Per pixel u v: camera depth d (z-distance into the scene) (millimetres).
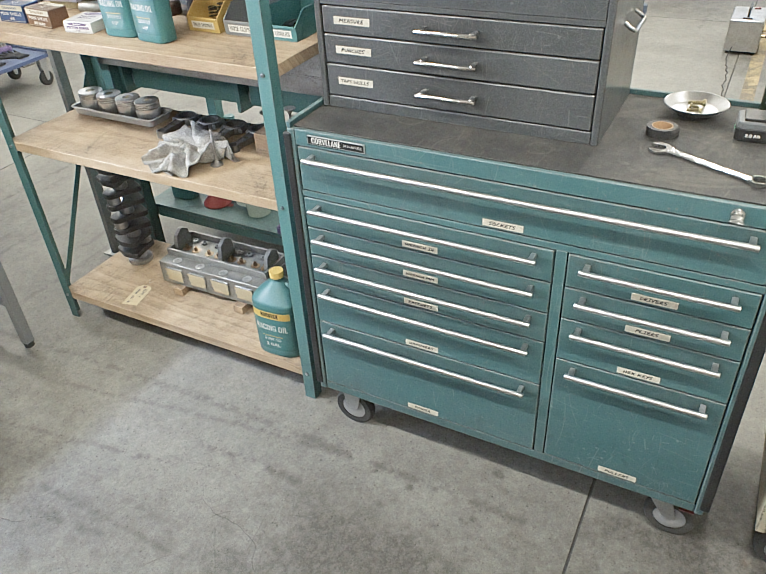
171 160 2039
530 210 1458
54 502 2017
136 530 1926
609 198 1363
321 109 1708
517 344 1670
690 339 1447
